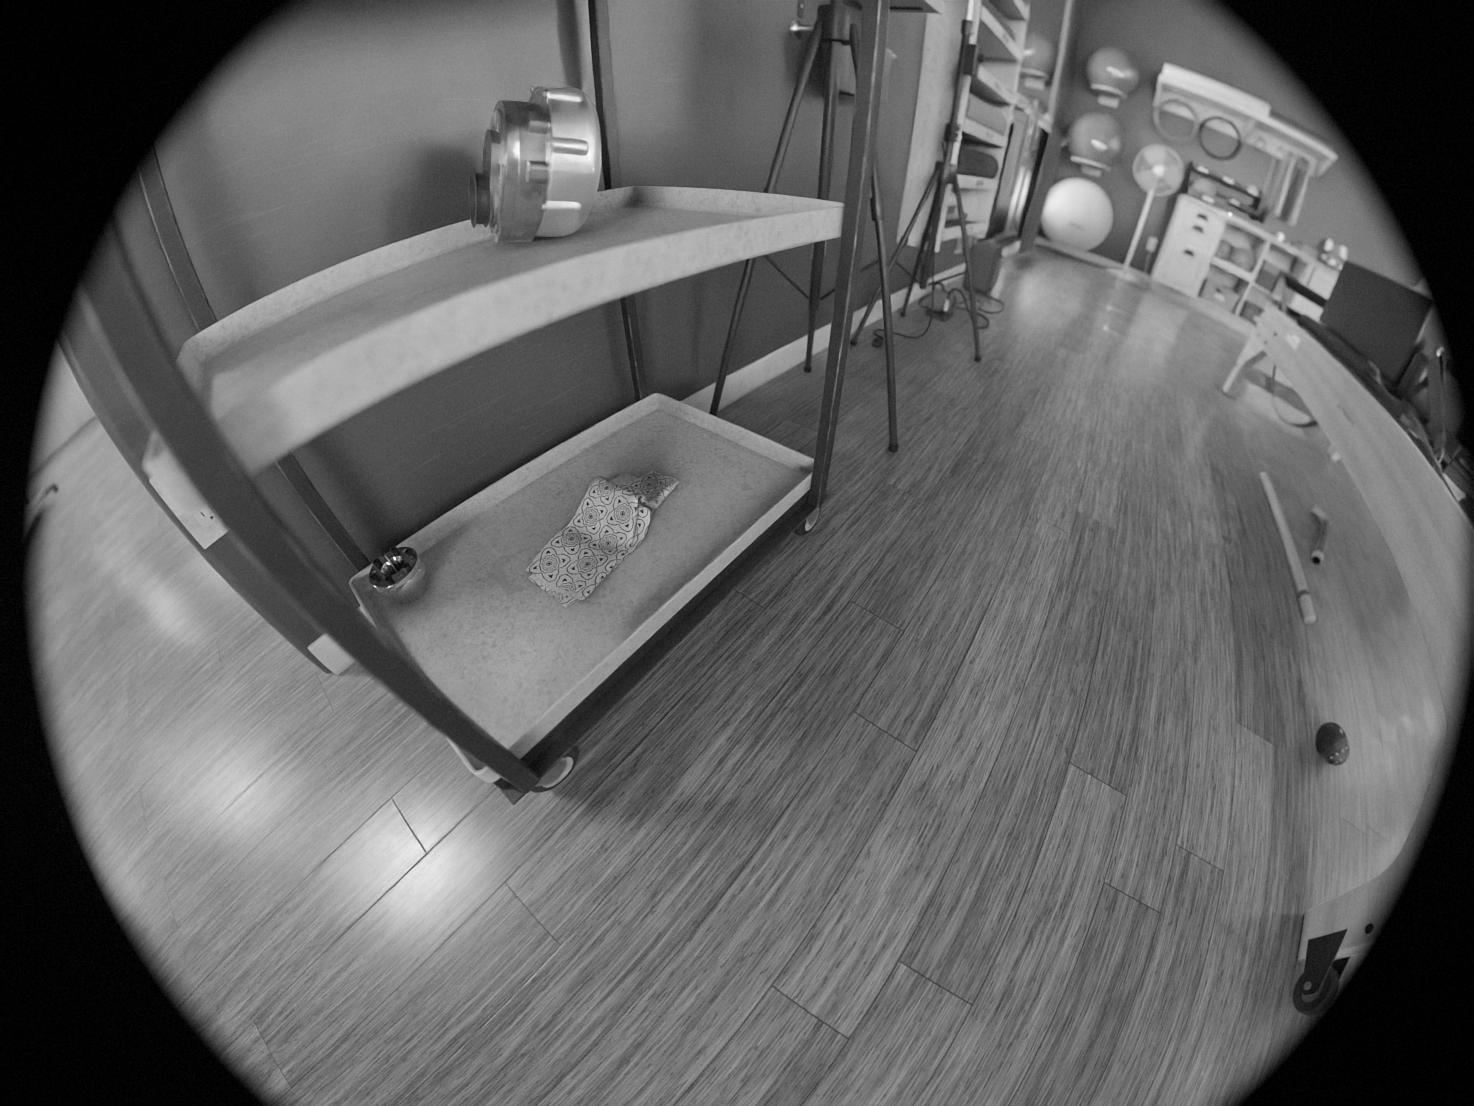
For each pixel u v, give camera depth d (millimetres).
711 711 600
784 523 702
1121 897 419
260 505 149
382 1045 291
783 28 642
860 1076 322
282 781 474
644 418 857
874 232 1323
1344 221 1650
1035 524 869
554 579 577
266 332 312
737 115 707
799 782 538
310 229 340
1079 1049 309
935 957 401
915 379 1287
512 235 404
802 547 809
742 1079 322
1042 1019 341
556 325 678
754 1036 353
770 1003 376
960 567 784
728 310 988
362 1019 305
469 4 304
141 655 559
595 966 392
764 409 1132
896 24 842
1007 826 495
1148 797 501
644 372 821
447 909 411
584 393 792
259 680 573
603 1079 313
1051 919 415
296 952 333
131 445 265
